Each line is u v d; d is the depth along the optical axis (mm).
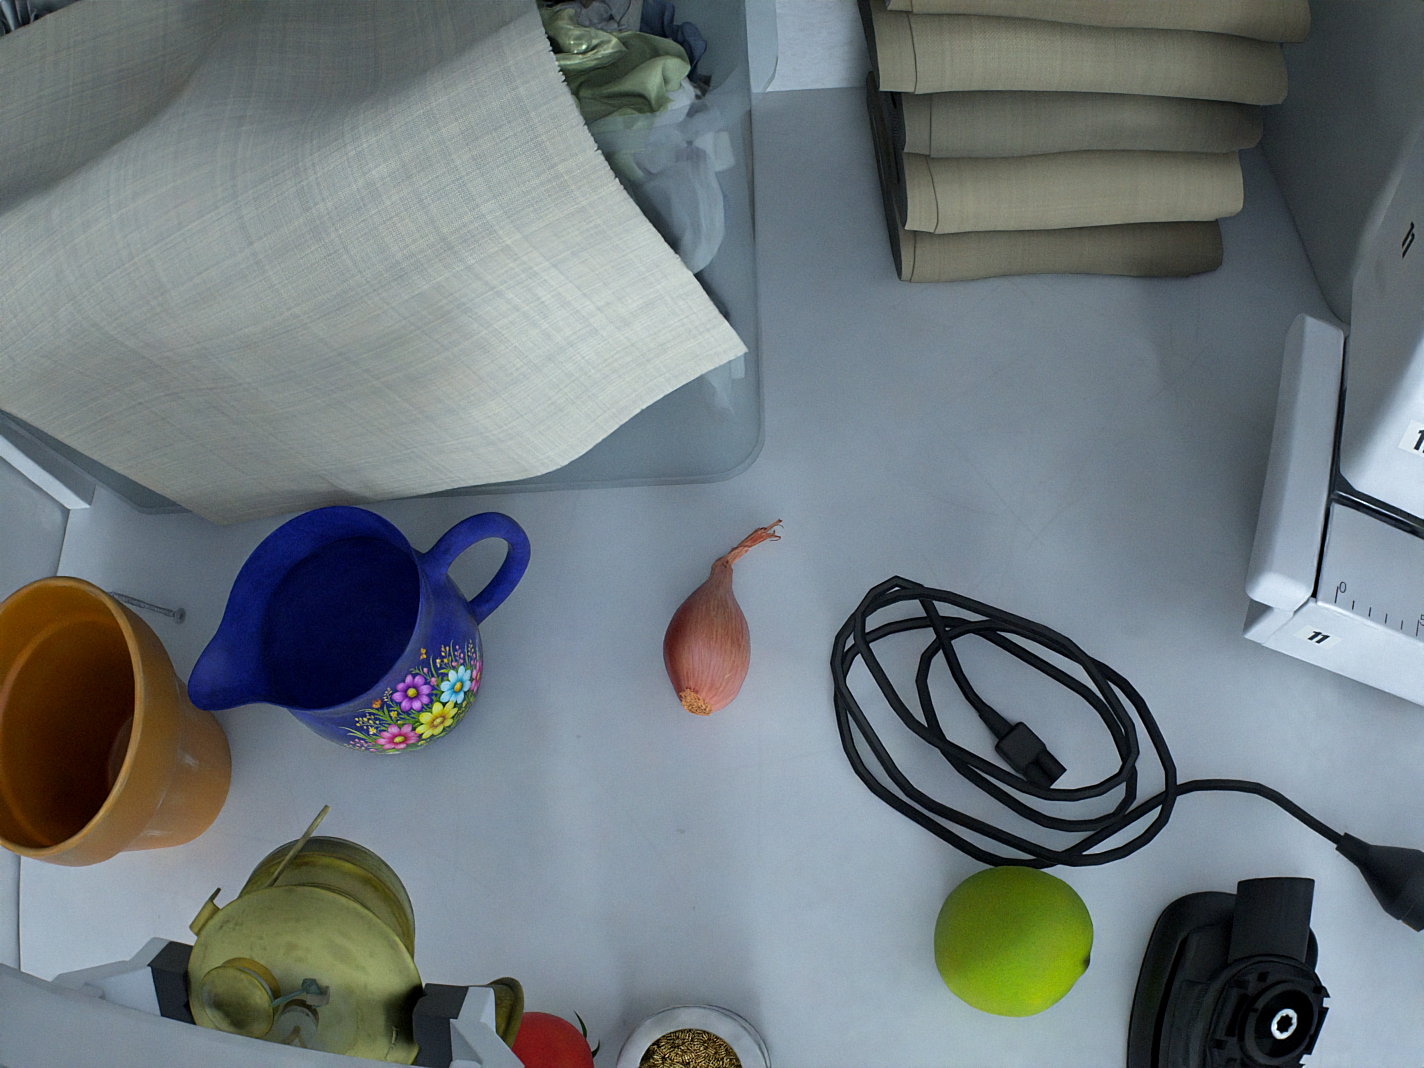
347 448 411
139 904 507
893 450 560
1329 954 422
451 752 523
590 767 512
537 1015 423
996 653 510
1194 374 556
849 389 578
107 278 311
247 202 298
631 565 552
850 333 592
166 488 463
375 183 293
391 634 548
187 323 327
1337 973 416
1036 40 415
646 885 486
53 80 377
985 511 540
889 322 592
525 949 480
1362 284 370
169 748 433
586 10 395
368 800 518
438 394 373
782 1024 452
